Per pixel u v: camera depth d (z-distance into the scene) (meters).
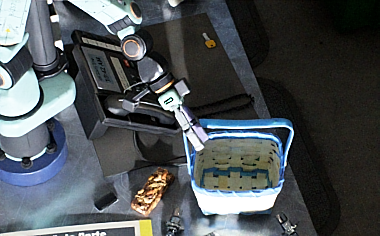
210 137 1.628
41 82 1.602
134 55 1.394
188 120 1.465
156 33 1.945
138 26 1.410
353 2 3.234
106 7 1.349
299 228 1.623
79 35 1.757
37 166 1.645
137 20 1.386
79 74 1.780
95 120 1.710
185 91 1.413
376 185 2.894
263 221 1.631
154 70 1.401
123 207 1.644
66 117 1.785
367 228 2.783
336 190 2.877
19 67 1.468
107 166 1.702
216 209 1.595
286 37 3.339
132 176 1.692
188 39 1.935
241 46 1.929
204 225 1.622
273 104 3.102
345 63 3.256
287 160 1.725
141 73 1.411
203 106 1.803
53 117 1.725
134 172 1.698
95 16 1.368
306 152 2.964
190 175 1.571
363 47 3.313
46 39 1.554
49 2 1.663
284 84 3.180
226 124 1.490
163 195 1.664
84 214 1.632
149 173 1.697
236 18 3.386
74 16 1.979
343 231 2.774
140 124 1.666
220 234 1.610
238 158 1.661
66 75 1.615
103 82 1.679
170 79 1.411
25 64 1.480
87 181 1.681
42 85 1.597
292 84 3.181
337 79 3.202
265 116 1.798
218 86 1.846
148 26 1.959
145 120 1.685
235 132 1.632
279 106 3.096
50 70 1.612
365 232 2.773
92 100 1.651
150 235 1.603
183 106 1.452
